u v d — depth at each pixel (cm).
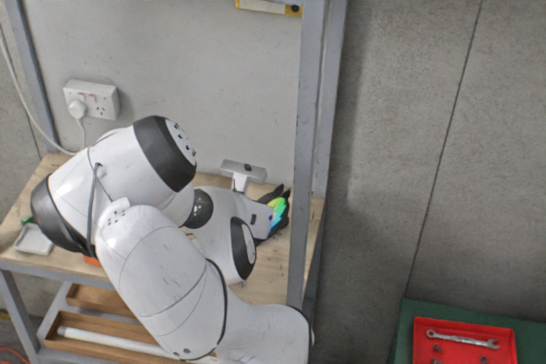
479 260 179.9
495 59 138.0
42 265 155.2
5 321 250.0
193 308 83.6
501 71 139.6
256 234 131.8
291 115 156.0
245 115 158.9
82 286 201.9
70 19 150.4
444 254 181.2
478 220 170.0
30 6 150.3
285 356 93.3
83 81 161.8
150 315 83.8
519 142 150.9
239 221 123.5
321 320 214.2
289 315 97.3
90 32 151.7
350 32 140.8
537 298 185.5
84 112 161.3
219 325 85.7
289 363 93.6
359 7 136.4
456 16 133.3
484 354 170.9
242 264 121.2
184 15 143.4
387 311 203.8
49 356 186.5
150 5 143.4
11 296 167.7
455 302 194.1
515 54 136.3
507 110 145.8
